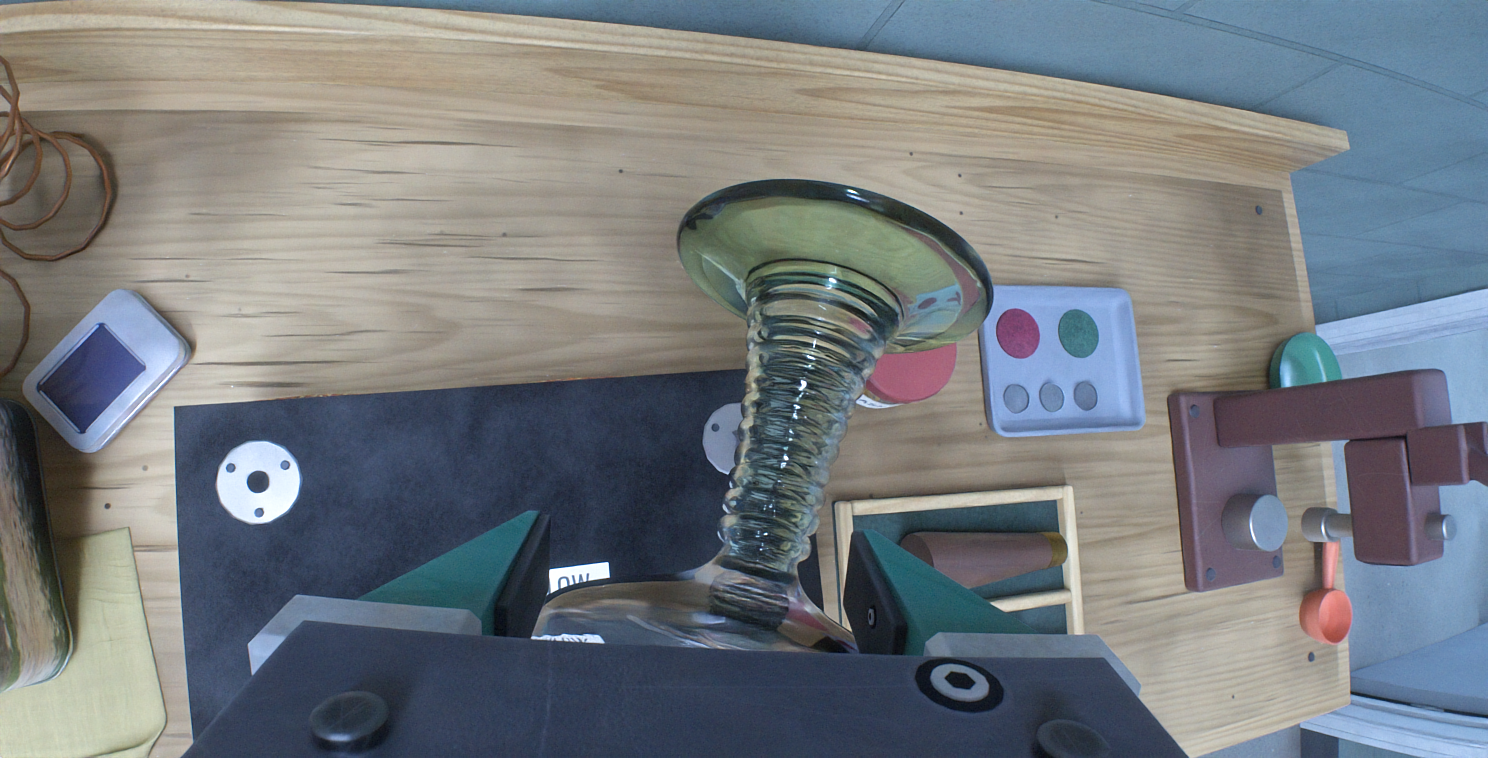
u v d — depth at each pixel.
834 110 0.573
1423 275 1.425
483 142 0.513
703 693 0.066
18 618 0.346
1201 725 0.602
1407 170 0.819
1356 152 0.766
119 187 0.443
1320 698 0.645
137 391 0.415
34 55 0.404
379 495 0.367
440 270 0.492
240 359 0.450
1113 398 0.619
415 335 0.482
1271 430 0.569
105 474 0.418
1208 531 0.607
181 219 0.452
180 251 0.449
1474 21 0.488
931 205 0.603
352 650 0.066
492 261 0.502
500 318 0.498
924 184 0.604
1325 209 0.972
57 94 0.439
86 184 0.438
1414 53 0.548
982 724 0.064
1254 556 0.618
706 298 0.539
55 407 0.401
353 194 0.484
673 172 0.547
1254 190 0.713
